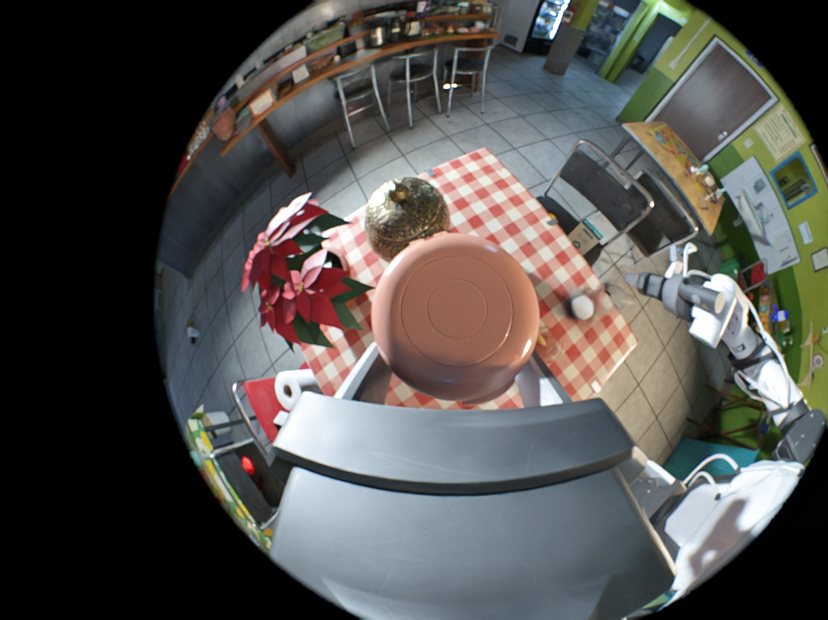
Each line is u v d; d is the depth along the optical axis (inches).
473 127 64.88
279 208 45.88
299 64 19.76
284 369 38.39
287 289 9.66
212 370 27.78
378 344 3.53
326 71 25.79
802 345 30.67
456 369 3.56
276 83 18.11
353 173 53.25
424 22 31.58
